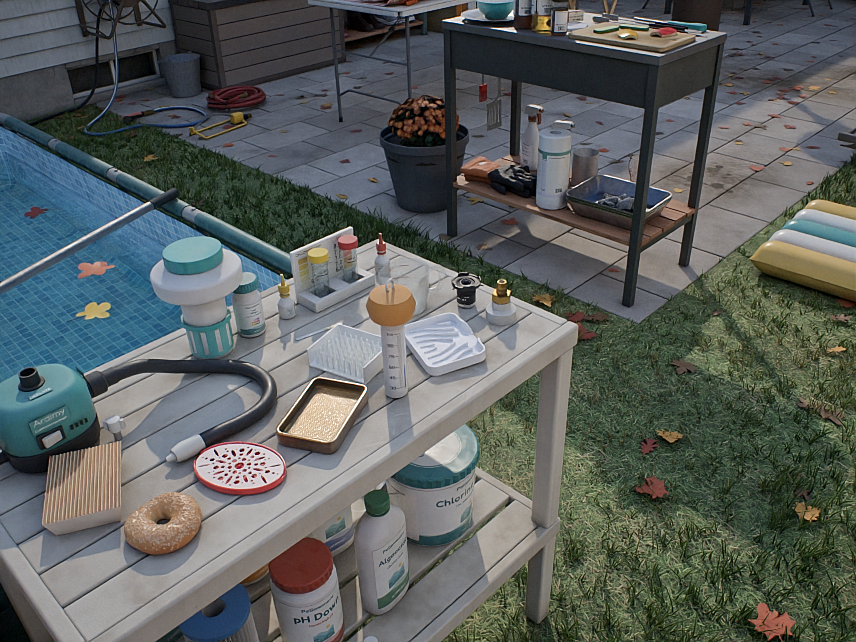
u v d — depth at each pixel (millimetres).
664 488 1941
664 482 1990
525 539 1452
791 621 1588
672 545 1810
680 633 1605
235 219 3449
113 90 4984
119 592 822
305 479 967
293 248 3212
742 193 3571
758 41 6276
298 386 1139
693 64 2447
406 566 1323
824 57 5794
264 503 933
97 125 4792
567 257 3067
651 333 2589
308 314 1307
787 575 1721
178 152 4291
